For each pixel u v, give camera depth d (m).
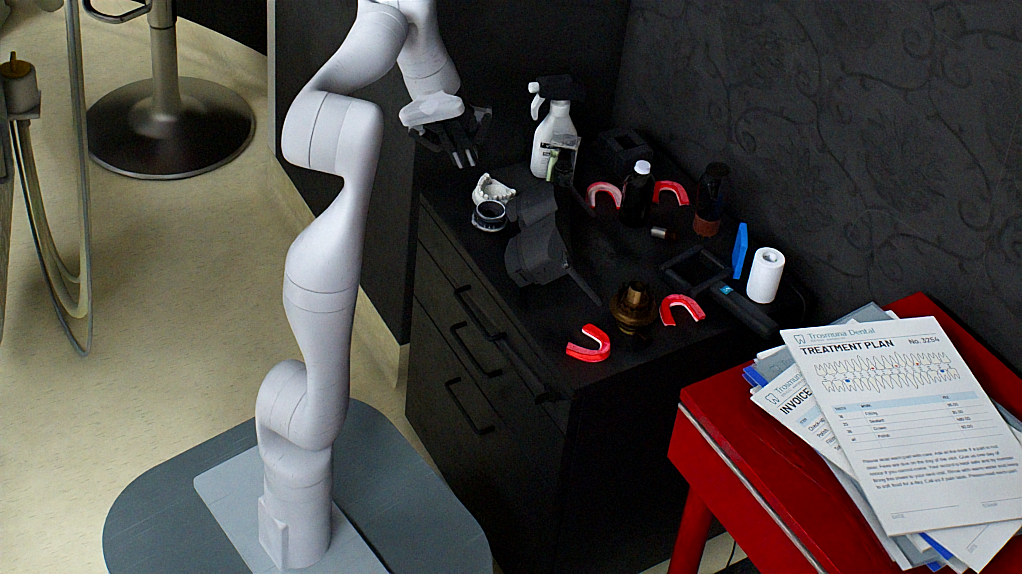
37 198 2.477
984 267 1.683
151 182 2.941
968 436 1.505
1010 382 1.622
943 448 1.488
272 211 2.889
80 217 2.252
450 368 2.149
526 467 1.965
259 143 3.091
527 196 2.009
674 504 2.088
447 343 2.141
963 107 1.660
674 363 1.870
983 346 1.672
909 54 1.723
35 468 2.271
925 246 1.768
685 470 1.603
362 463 1.974
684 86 2.186
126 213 2.847
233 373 2.486
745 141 2.070
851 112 1.843
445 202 2.092
